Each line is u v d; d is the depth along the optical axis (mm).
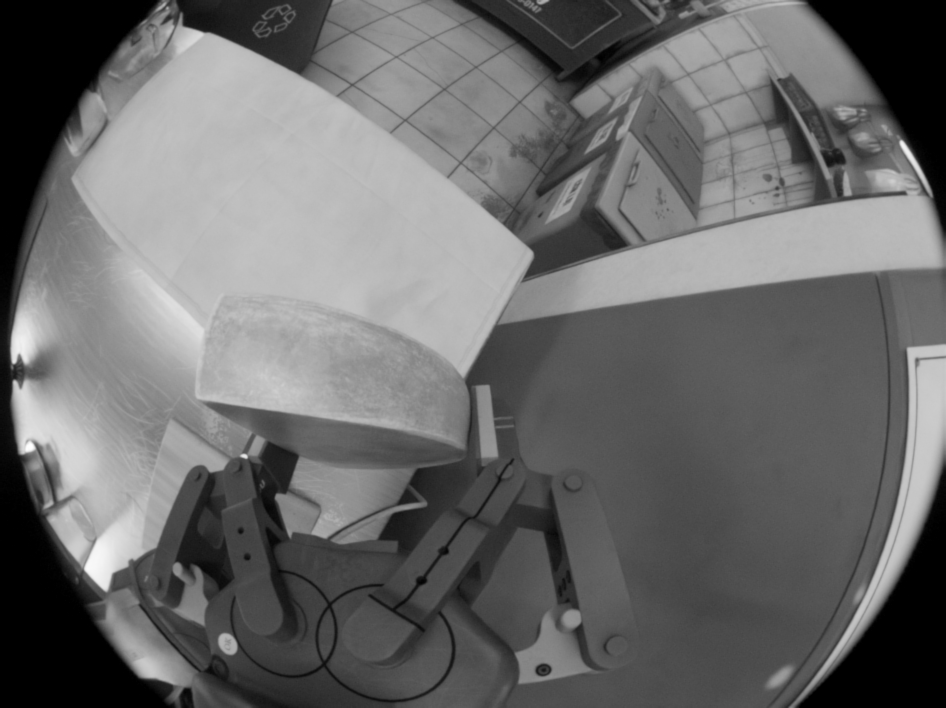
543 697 153
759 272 233
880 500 64
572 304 456
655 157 953
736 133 1186
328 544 75
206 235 212
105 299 155
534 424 375
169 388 196
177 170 188
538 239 1073
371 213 286
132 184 159
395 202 297
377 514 276
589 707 125
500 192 1389
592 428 306
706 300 272
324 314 77
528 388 423
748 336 217
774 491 142
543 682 165
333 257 270
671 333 290
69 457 109
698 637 119
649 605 162
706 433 210
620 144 891
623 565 199
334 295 270
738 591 121
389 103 1148
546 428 356
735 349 223
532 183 1477
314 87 249
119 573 61
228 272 224
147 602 58
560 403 362
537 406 389
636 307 348
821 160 423
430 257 313
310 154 256
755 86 866
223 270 222
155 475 173
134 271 174
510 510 87
